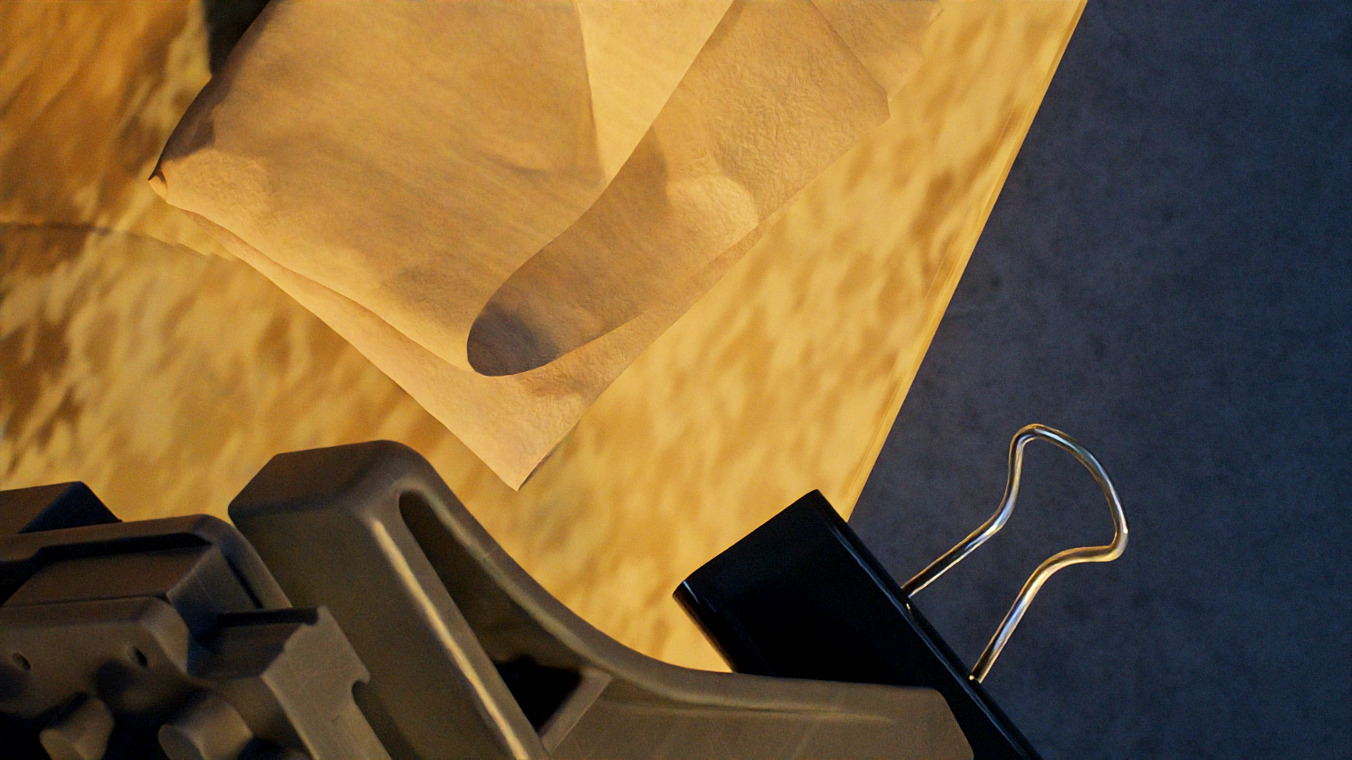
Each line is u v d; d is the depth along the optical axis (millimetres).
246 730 259
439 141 450
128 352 468
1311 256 1370
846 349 466
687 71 459
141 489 466
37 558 287
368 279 432
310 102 447
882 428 466
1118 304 1369
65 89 473
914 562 1359
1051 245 1373
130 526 280
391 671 274
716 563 374
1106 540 1359
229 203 445
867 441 465
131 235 470
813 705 332
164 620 260
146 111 472
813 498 380
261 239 443
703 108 460
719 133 460
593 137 453
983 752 366
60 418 468
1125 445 1363
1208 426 1363
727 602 371
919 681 369
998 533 1360
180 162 452
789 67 460
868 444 465
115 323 469
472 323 445
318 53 451
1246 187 1374
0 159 472
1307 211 1372
